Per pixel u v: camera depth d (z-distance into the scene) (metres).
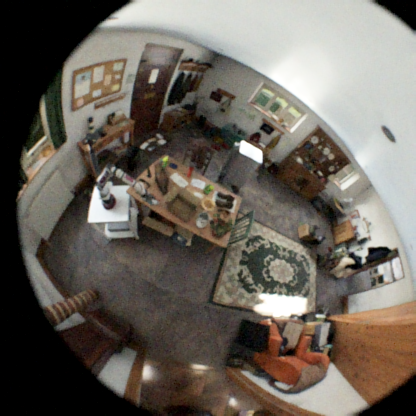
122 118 1.106
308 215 4.027
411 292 1.142
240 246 2.192
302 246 3.064
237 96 2.863
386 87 0.125
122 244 1.155
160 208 1.089
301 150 3.705
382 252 2.372
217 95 2.807
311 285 2.530
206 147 1.574
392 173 0.591
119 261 1.025
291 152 3.744
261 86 2.789
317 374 0.487
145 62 0.757
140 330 0.694
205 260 1.758
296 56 0.350
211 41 0.685
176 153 2.458
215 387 0.515
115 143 1.362
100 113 0.699
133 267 1.116
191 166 1.316
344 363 0.536
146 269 1.215
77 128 0.436
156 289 1.156
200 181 1.526
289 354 1.032
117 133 1.072
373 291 2.192
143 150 1.989
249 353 1.147
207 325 1.213
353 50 0.100
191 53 1.331
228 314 1.451
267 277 2.121
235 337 1.259
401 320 0.283
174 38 0.702
